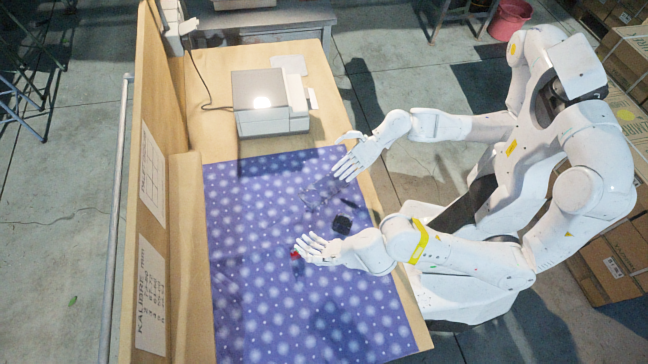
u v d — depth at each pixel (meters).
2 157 2.086
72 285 1.721
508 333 1.745
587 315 1.823
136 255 0.598
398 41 2.983
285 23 1.643
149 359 0.575
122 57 2.631
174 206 0.852
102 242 1.849
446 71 2.813
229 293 0.975
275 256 1.039
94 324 1.634
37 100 2.344
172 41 1.125
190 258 0.785
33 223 1.878
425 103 2.596
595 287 1.808
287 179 1.192
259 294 0.979
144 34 0.909
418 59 2.871
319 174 1.213
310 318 0.954
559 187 0.690
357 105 2.534
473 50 2.990
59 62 2.451
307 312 0.962
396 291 1.011
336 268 1.035
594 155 0.641
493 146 1.046
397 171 2.239
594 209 0.635
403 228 0.746
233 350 0.898
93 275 1.754
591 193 0.623
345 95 2.581
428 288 1.453
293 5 1.724
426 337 0.950
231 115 1.333
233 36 1.708
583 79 0.649
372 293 1.003
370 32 3.024
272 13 1.675
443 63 2.871
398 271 1.045
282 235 1.080
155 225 0.725
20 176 2.026
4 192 1.964
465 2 3.066
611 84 1.813
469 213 1.174
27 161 2.083
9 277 1.720
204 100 1.365
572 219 0.671
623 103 1.738
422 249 0.752
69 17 2.842
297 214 1.122
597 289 1.801
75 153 2.138
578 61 0.662
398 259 0.760
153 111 0.864
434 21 3.185
